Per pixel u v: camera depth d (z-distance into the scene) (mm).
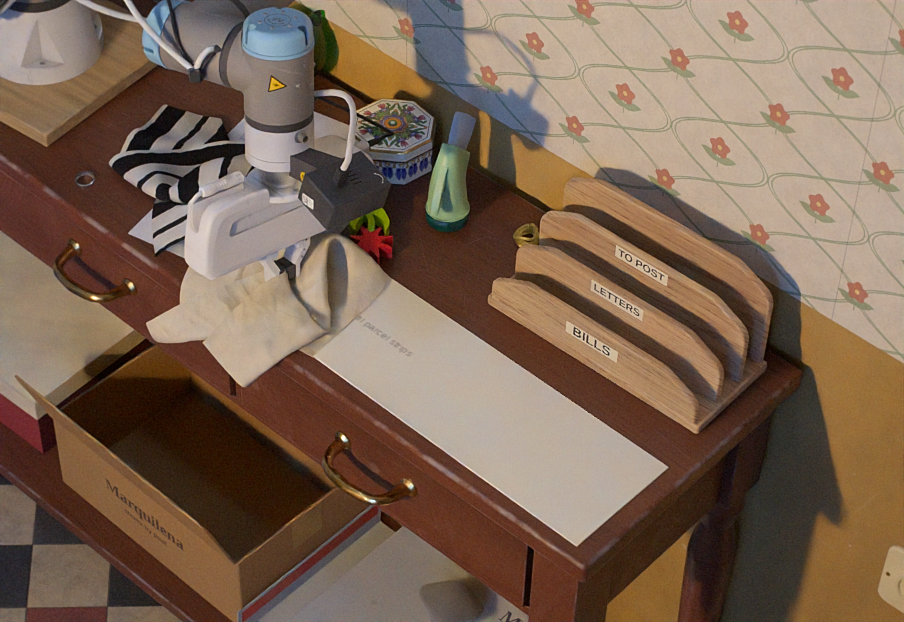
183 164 2221
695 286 1991
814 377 2067
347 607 2550
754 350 2034
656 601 2460
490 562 2024
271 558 2551
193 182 2155
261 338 2051
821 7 1809
